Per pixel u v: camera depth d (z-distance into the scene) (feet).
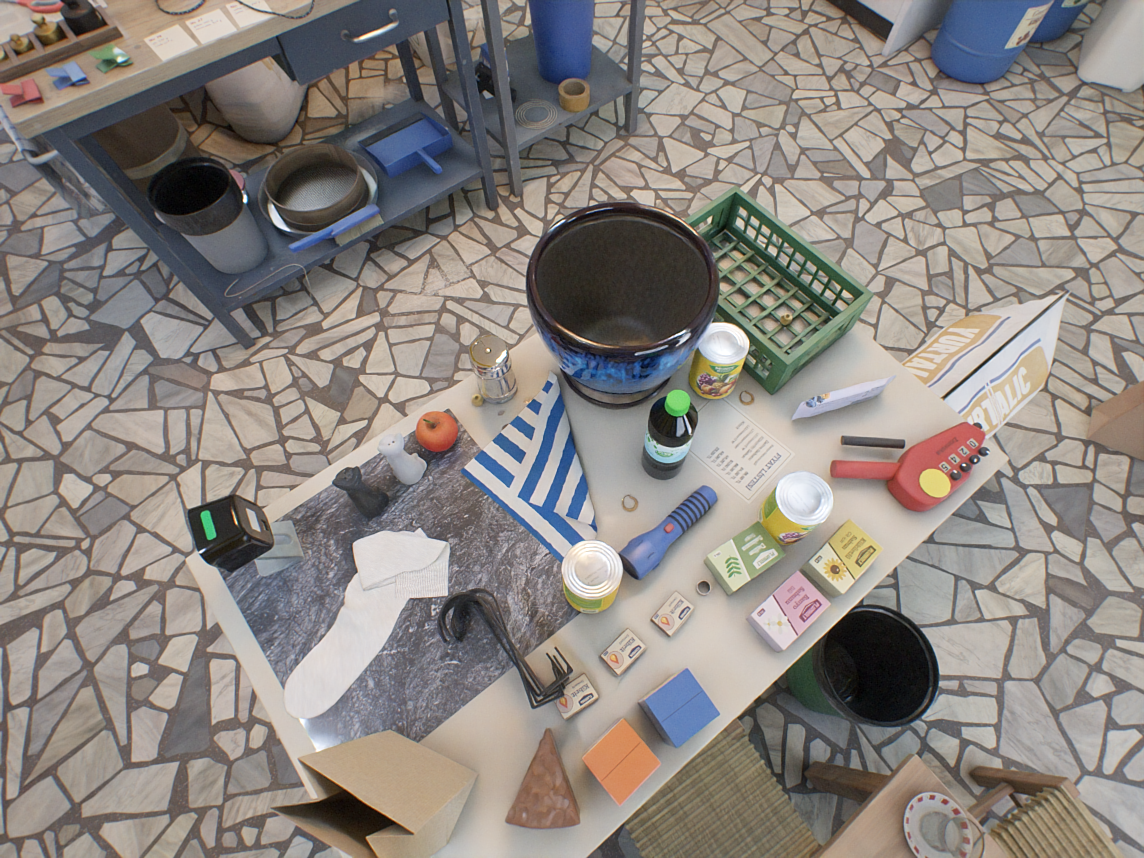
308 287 6.555
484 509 2.941
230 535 2.384
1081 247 6.873
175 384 6.057
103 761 4.691
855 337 3.368
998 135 7.605
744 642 2.701
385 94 7.808
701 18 8.520
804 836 3.689
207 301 5.535
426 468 3.026
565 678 2.361
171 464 5.706
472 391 3.209
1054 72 8.095
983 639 5.113
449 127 6.738
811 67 8.106
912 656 4.210
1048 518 5.554
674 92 7.880
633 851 4.476
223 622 2.717
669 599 2.728
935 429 3.140
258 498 5.573
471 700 2.594
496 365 2.858
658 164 7.351
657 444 2.641
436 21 4.998
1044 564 5.379
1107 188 7.243
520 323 6.384
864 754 4.750
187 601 5.189
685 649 2.687
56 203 7.012
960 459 2.925
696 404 3.188
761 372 3.164
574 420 3.144
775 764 4.717
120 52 3.933
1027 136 7.600
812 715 4.863
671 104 7.786
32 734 4.764
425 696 2.596
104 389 6.024
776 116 7.712
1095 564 5.383
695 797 3.782
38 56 3.871
